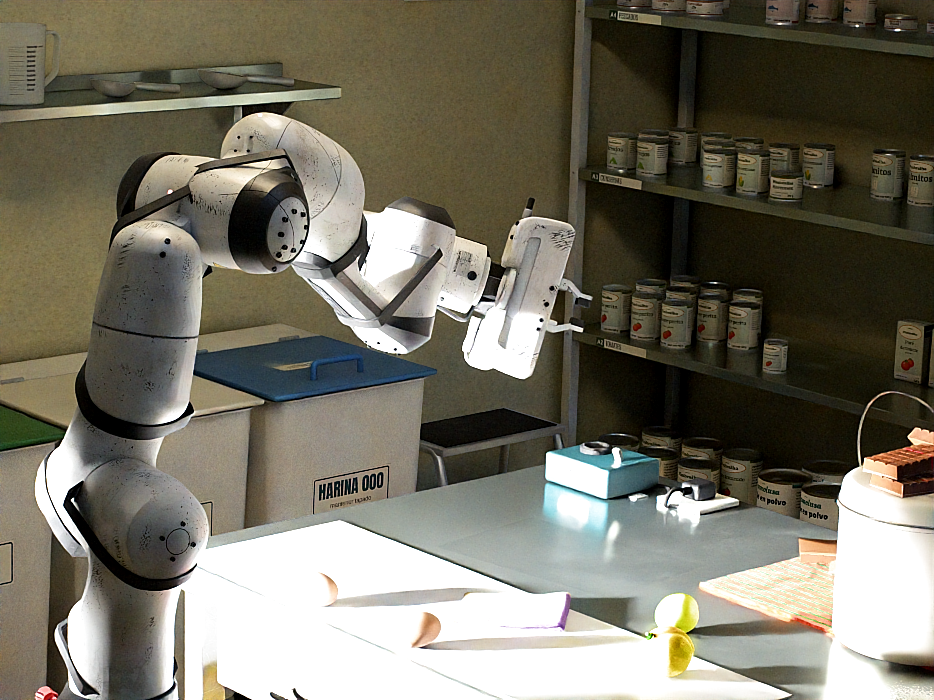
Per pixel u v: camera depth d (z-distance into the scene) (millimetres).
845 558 2741
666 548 3132
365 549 3085
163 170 2466
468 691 2613
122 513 2352
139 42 4864
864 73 5509
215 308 5119
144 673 2445
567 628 2805
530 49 5591
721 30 5279
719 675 2664
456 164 5504
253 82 4989
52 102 4564
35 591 4303
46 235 4802
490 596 2901
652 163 5567
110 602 2404
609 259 5900
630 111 5852
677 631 2644
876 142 5508
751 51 5766
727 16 5418
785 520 3273
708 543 3159
